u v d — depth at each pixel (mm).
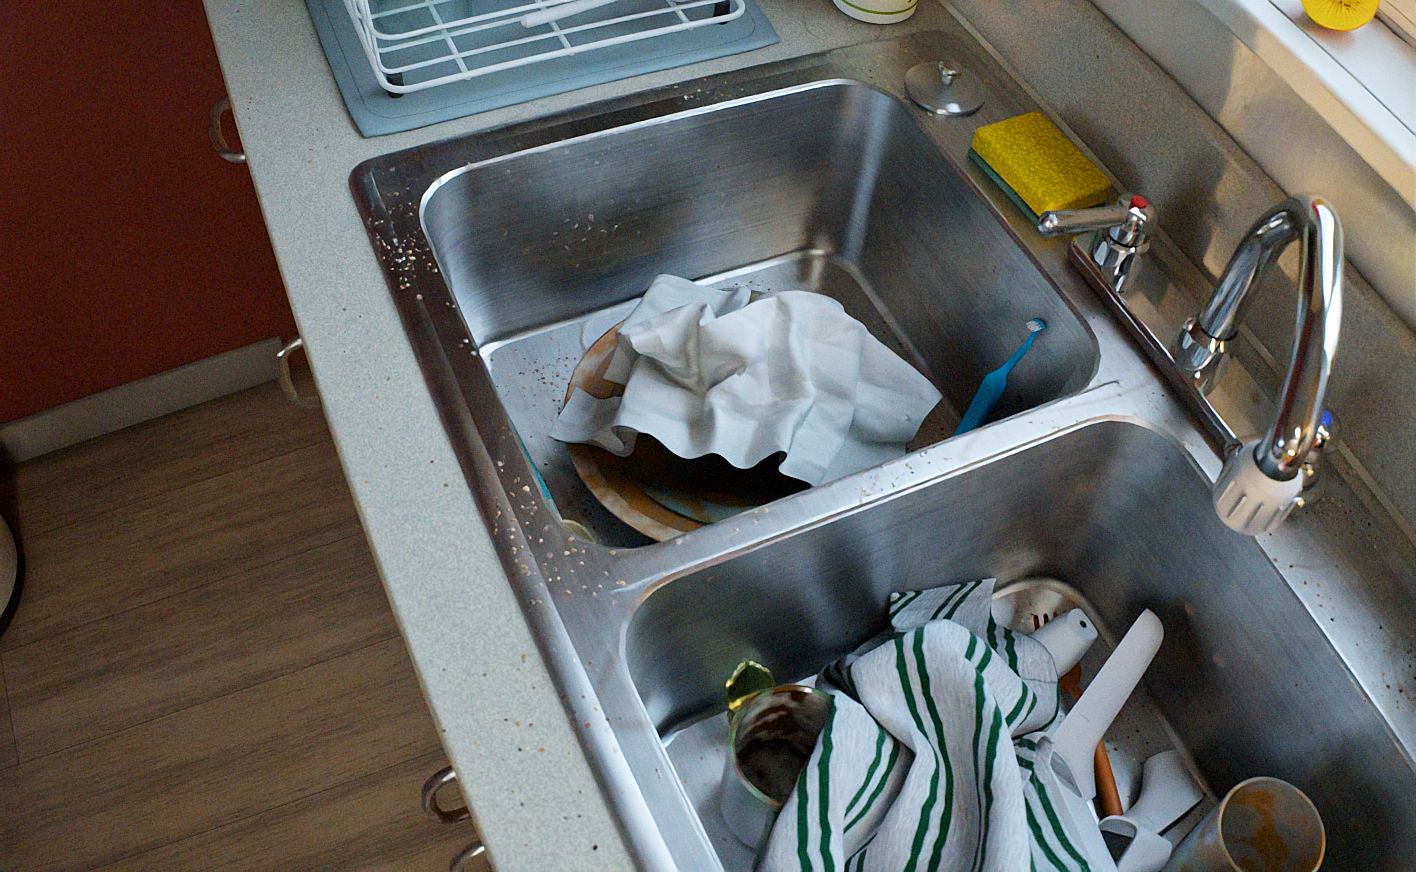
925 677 755
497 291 986
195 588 1669
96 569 1669
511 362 1013
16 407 1693
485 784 616
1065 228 790
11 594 1600
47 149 1406
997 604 915
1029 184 885
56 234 1508
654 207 996
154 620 1633
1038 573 924
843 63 994
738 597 748
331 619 1663
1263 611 749
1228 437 772
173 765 1512
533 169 912
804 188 1057
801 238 1101
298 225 839
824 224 1092
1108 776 819
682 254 1051
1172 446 790
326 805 1505
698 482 940
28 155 1398
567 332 1037
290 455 1818
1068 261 877
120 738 1524
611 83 957
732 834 794
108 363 1721
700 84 959
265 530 1737
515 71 953
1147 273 853
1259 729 776
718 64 983
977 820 694
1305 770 743
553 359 1019
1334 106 704
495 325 1012
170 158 1511
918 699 760
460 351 780
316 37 970
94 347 1685
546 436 972
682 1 982
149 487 1760
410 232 839
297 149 886
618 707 646
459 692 645
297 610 1666
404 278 811
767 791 806
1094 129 941
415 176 873
